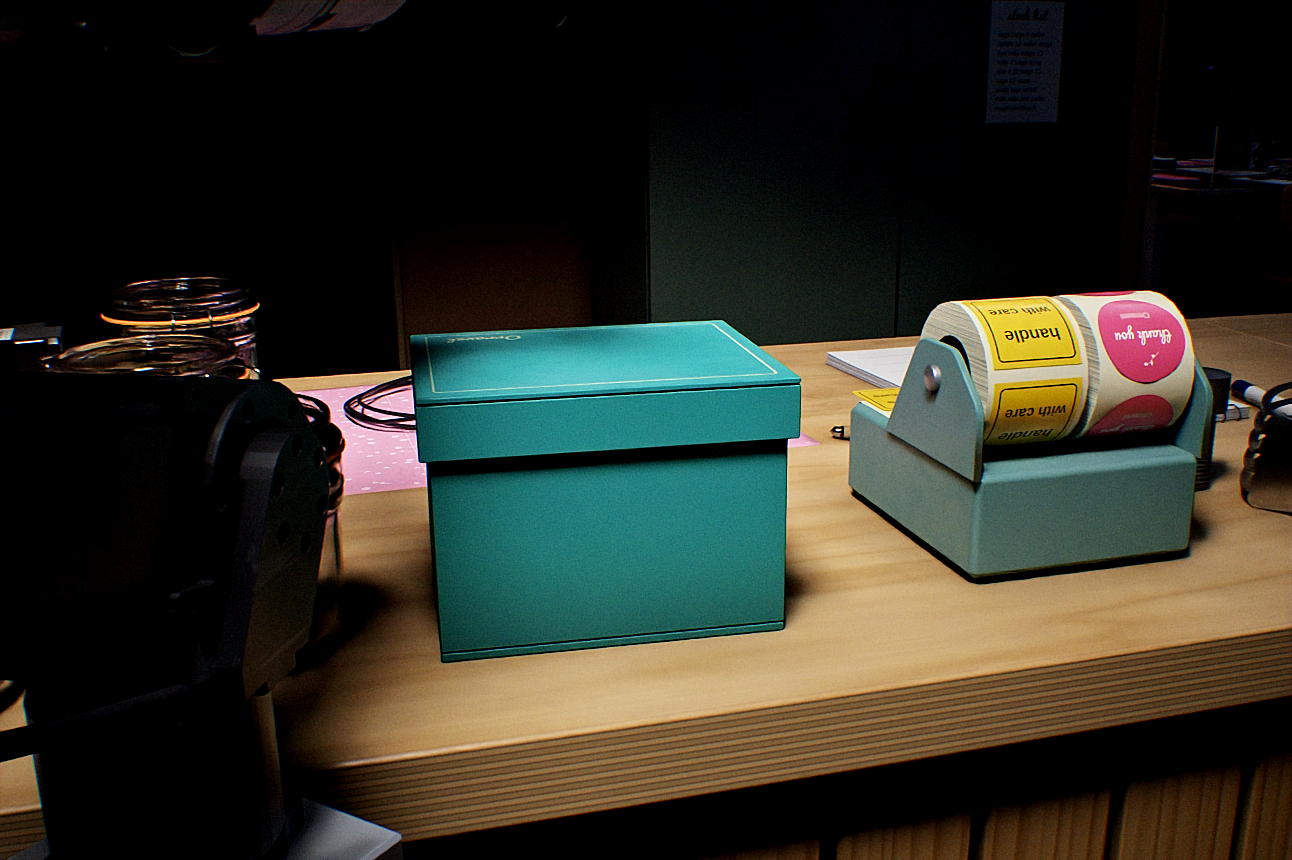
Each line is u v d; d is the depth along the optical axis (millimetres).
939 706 489
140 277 7648
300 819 368
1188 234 9278
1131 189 2780
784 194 2101
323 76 7111
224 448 312
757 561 517
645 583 509
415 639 523
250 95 9247
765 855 505
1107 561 590
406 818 440
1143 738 542
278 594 324
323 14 382
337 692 478
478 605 498
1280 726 562
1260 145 5067
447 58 2323
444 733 448
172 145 8833
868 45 2070
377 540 634
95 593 270
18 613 245
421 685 483
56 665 317
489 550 492
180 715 301
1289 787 574
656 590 511
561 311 2510
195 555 312
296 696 475
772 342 2167
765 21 2014
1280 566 589
